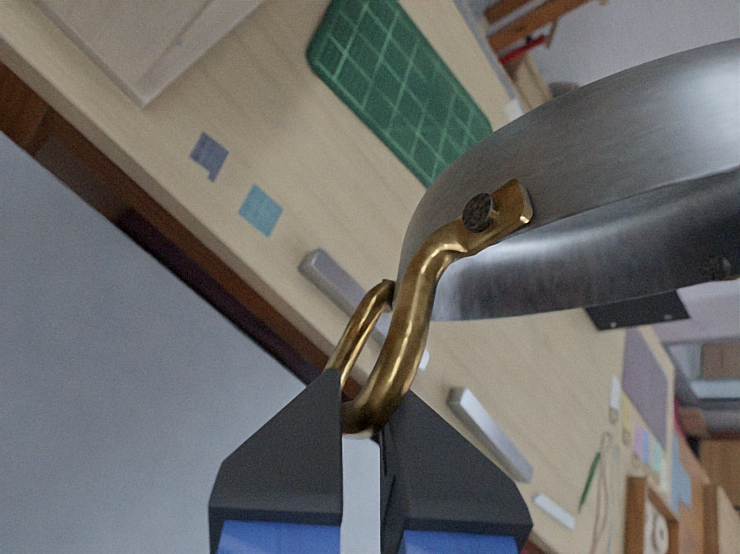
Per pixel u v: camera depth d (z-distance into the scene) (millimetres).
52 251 335
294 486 101
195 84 470
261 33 539
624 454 1051
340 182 586
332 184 576
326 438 119
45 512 308
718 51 128
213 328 407
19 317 315
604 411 1016
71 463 322
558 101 146
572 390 929
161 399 368
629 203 263
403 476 109
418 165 699
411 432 126
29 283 322
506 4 2338
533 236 293
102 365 344
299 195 537
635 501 1005
